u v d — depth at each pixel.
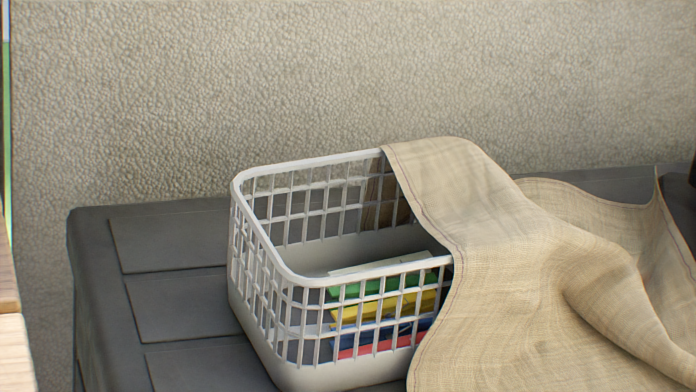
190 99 1.423
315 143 1.473
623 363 1.259
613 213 1.394
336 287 1.274
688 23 1.497
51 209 1.447
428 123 1.489
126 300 1.273
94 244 1.319
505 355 1.249
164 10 1.375
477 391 1.224
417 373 1.211
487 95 1.488
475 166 1.263
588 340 1.275
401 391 1.220
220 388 1.207
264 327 1.259
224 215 1.355
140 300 1.271
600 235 1.363
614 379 1.245
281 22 1.405
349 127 1.473
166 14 1.377
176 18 1.381
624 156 1.556
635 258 1.353
